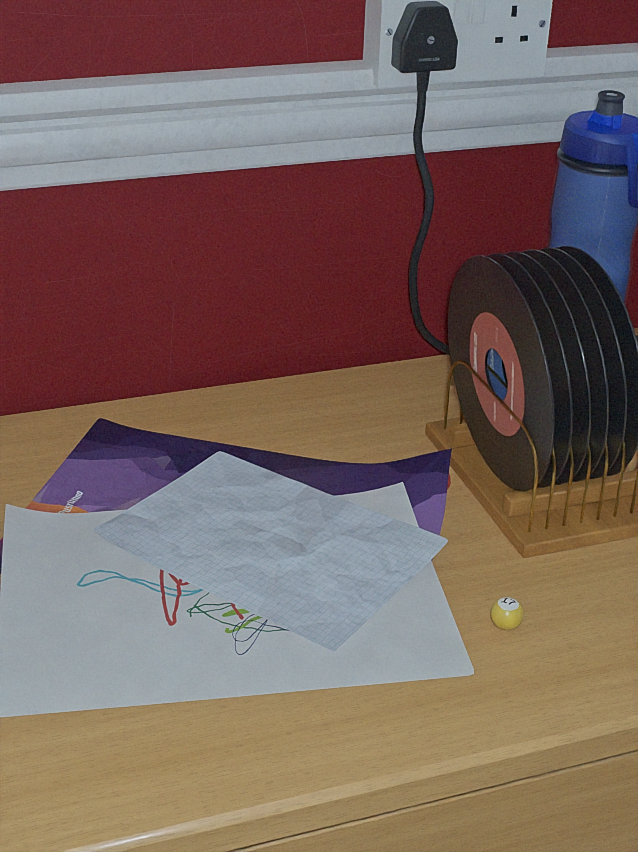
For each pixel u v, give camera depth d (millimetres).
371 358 1212
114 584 907
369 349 1206
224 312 1138
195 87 1007
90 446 1054
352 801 759
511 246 1202
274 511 987
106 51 994
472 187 1158
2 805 735
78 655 844
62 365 1112
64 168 1015
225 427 1092
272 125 1045
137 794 745
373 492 1009
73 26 977
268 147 1062
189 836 728
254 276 1130
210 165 1058
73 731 786
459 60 1057
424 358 1208
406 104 1078
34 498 986
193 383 1163
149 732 788
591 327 906
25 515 962
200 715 802
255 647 856
